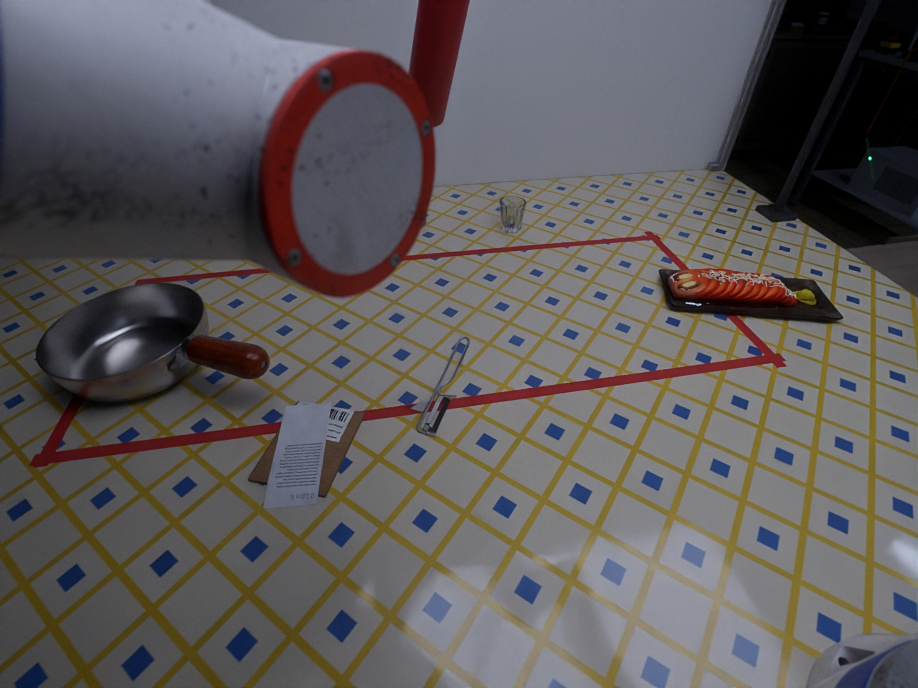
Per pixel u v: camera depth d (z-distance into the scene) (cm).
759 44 100.8
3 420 56.7
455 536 46.4
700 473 52.0
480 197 105.4
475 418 57.7
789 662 38.2
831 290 79.1
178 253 13.5
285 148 12.5
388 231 17.5
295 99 12.2
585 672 37.8
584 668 38.0
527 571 43.9
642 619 40.8
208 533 46.4
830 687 21.9
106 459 52.7
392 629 40.1
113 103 9.5
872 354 67.0
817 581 43.1
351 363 64.9
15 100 8.2
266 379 62.5
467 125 101.8
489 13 88.7
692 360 65.8
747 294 72.7
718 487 50.7
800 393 61.1
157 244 12.5
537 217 98.3
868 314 74.2
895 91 309.1
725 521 47.7
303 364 64.7
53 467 51.8
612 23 93.7
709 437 55.7
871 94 325.1
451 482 51.0
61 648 38.5
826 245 90.8
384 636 39.7
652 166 116.5
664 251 88.2
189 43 10.8
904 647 19.0
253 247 14.5
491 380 62.6
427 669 37.9
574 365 64.9
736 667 38.0
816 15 334.2
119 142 9.8
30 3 8.1
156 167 10.7
